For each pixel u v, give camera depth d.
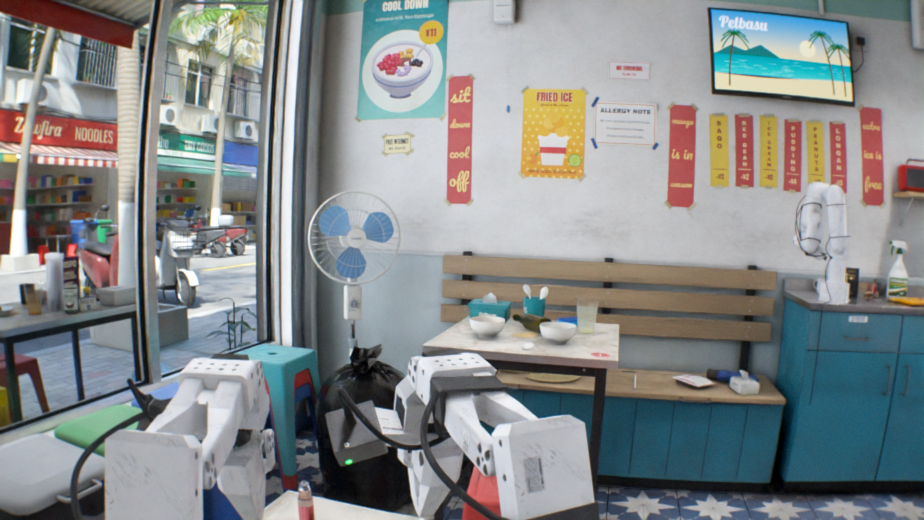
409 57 2.839
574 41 2.618
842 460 2.030
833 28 2.194
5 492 0.971
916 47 2.126
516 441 0.315
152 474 0.263
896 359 1.942
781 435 2.272
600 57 2.593
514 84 2.713
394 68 2.864
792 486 2.159
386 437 0.437
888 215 2.271
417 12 2.808
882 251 2.294
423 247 2.899
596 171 2.646
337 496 2.063
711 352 2.563
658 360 2.633
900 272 2.159
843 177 2.324
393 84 2.872
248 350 2.308
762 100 2.405
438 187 2.854
